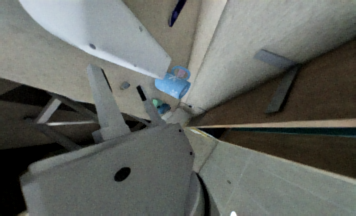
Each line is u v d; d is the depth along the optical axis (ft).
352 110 0.279
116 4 0.200
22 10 0.208
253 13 0.557
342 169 0.680
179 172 0.209
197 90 1.769
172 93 0.885
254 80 0.967
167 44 0.639
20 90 1.549
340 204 2.119
